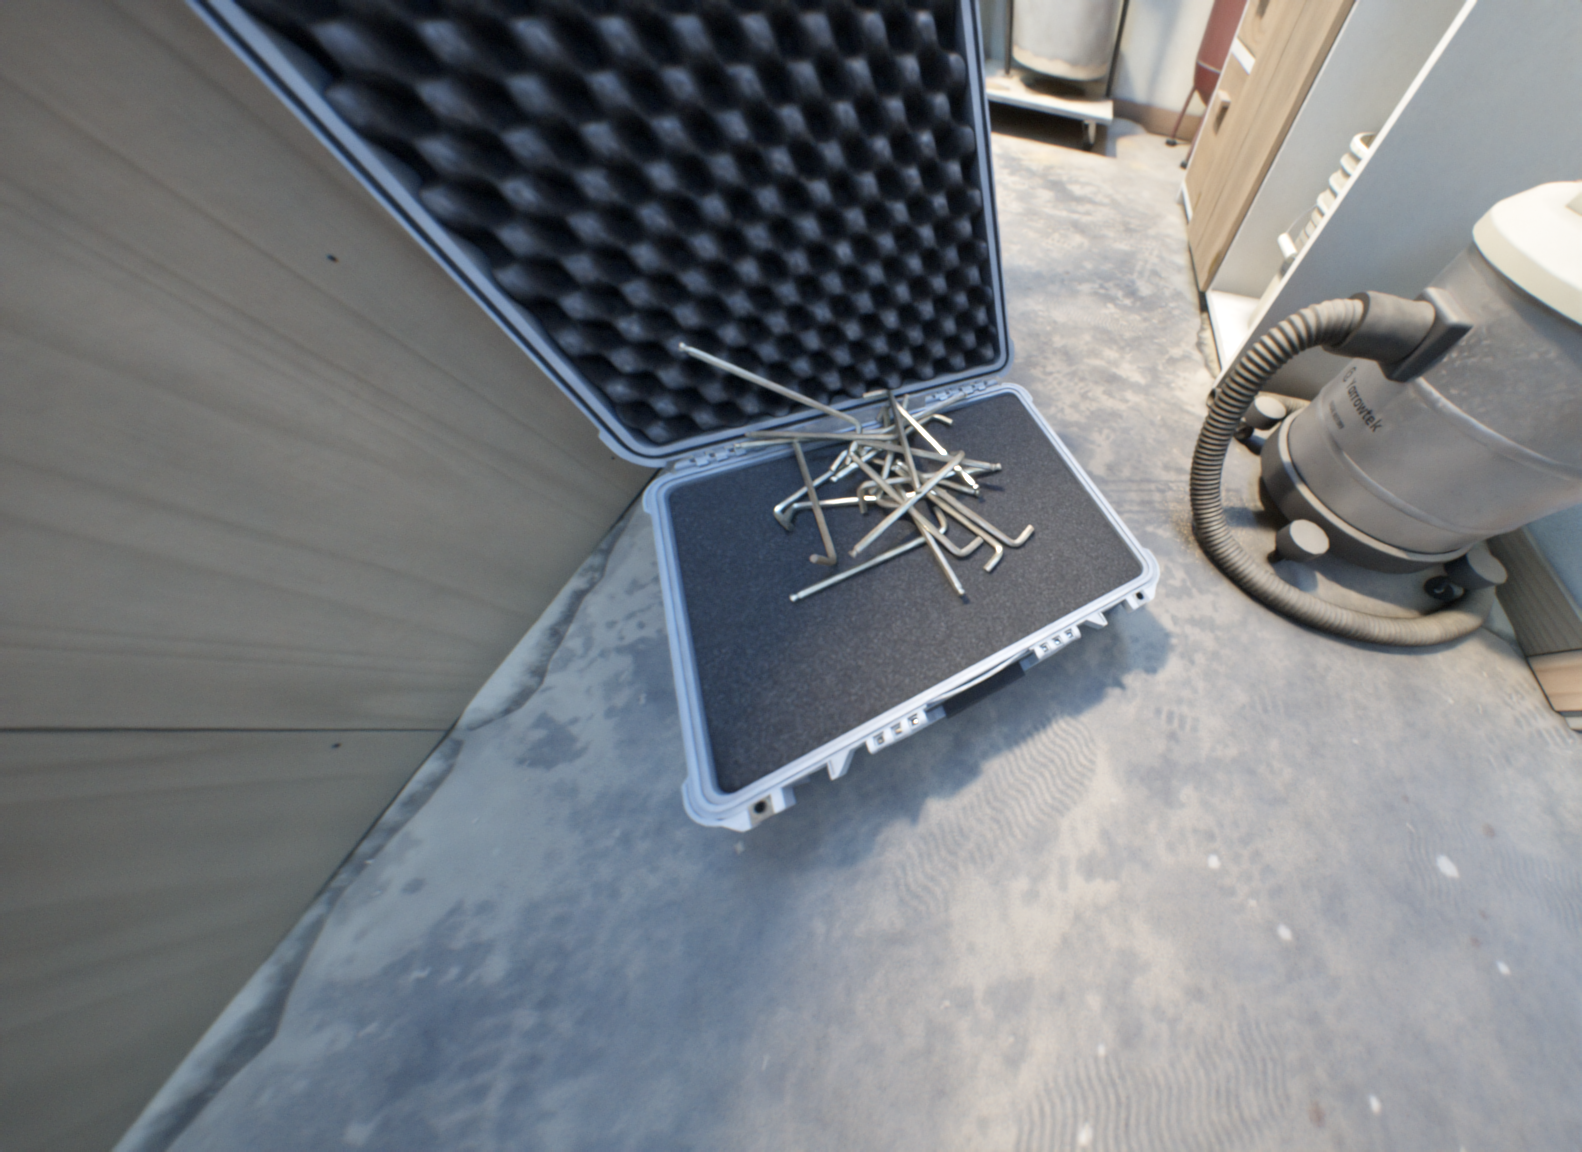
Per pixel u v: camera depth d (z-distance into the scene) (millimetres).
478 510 418
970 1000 373
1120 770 487
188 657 280
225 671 294
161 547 265
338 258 313
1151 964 401
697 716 329
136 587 259
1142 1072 364
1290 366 822
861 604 401
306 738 334
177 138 250
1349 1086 375
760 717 340
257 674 307
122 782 265
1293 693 564
